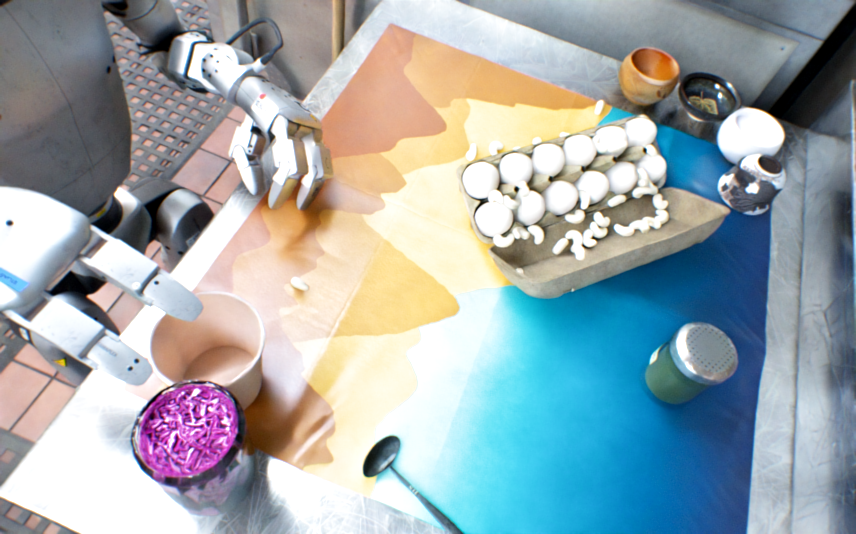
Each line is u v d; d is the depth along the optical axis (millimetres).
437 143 851
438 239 764
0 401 1462
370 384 651
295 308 686
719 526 624
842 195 795
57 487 559
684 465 653
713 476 651
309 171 722
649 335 733
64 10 622
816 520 599
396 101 886
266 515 570
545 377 684
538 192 768
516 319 719
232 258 709
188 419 481
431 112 884
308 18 1270
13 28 586
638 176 795
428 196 800
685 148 919
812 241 822
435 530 584
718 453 666
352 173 801
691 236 737
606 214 800
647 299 754
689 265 800
